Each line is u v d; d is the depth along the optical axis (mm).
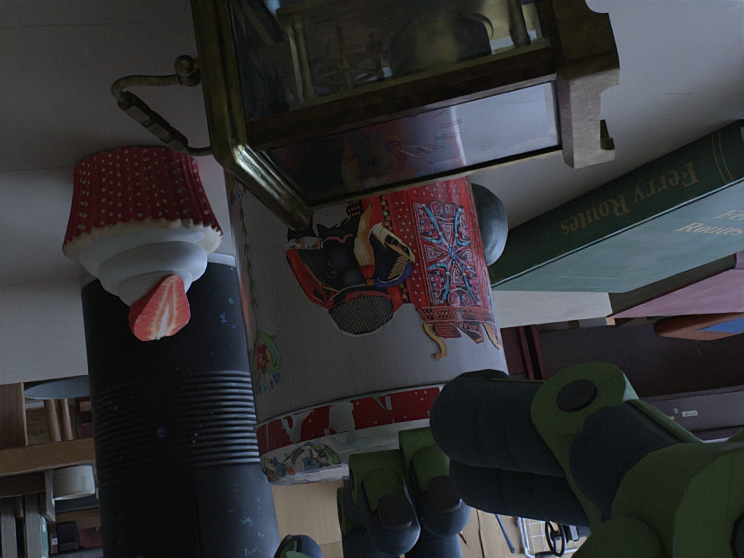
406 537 271
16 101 391
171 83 314
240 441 585
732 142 534
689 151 556
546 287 711
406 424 350
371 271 364
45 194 485
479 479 172
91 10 338
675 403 3413
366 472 291
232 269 623
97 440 594
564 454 143
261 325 382
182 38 364
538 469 150
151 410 573
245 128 293
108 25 348
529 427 148
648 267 700
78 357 829
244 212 394
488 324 382
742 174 532
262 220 385
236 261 406
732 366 3878
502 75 281
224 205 537
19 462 1816
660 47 435
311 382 361
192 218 443
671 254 674
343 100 289
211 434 574
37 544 1866
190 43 368
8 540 1864
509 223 653
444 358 361
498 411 152
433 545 317
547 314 968
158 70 384
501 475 170
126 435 574
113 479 575
